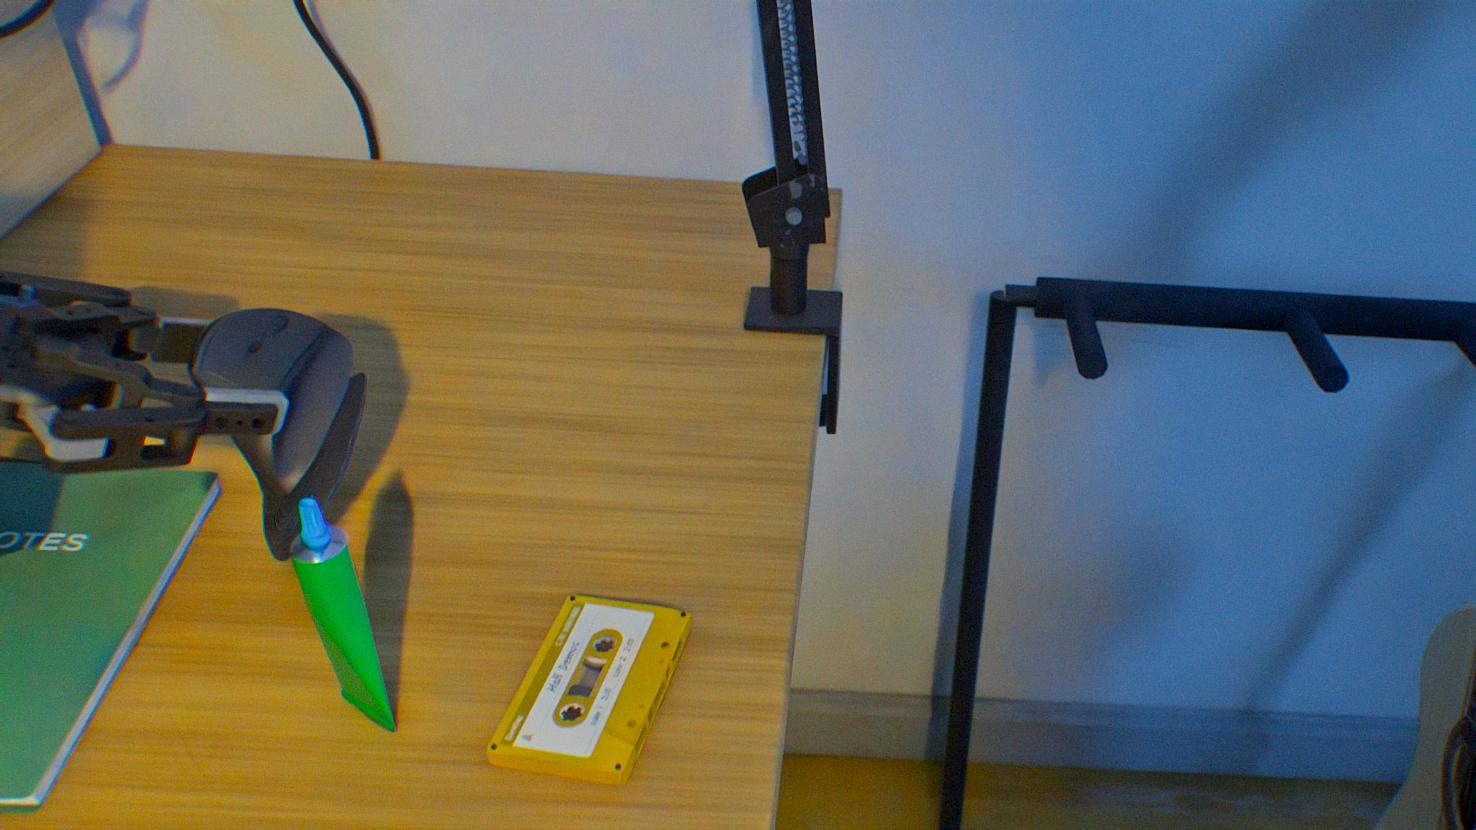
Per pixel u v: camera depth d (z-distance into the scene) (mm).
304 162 1010
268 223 934
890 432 1219
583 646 625
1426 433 1214
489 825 555
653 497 727
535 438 761
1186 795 1483
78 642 603
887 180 1058
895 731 1465
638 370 821
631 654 622
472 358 820
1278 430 1214
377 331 837
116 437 542
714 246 948
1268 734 1463
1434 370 1170
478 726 595
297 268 890
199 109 1025
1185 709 1454
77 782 558
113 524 664
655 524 710
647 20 978
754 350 847
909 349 1161
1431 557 1312
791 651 649
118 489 685
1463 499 1264
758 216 816
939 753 1489
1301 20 973
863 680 1435
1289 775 1508
